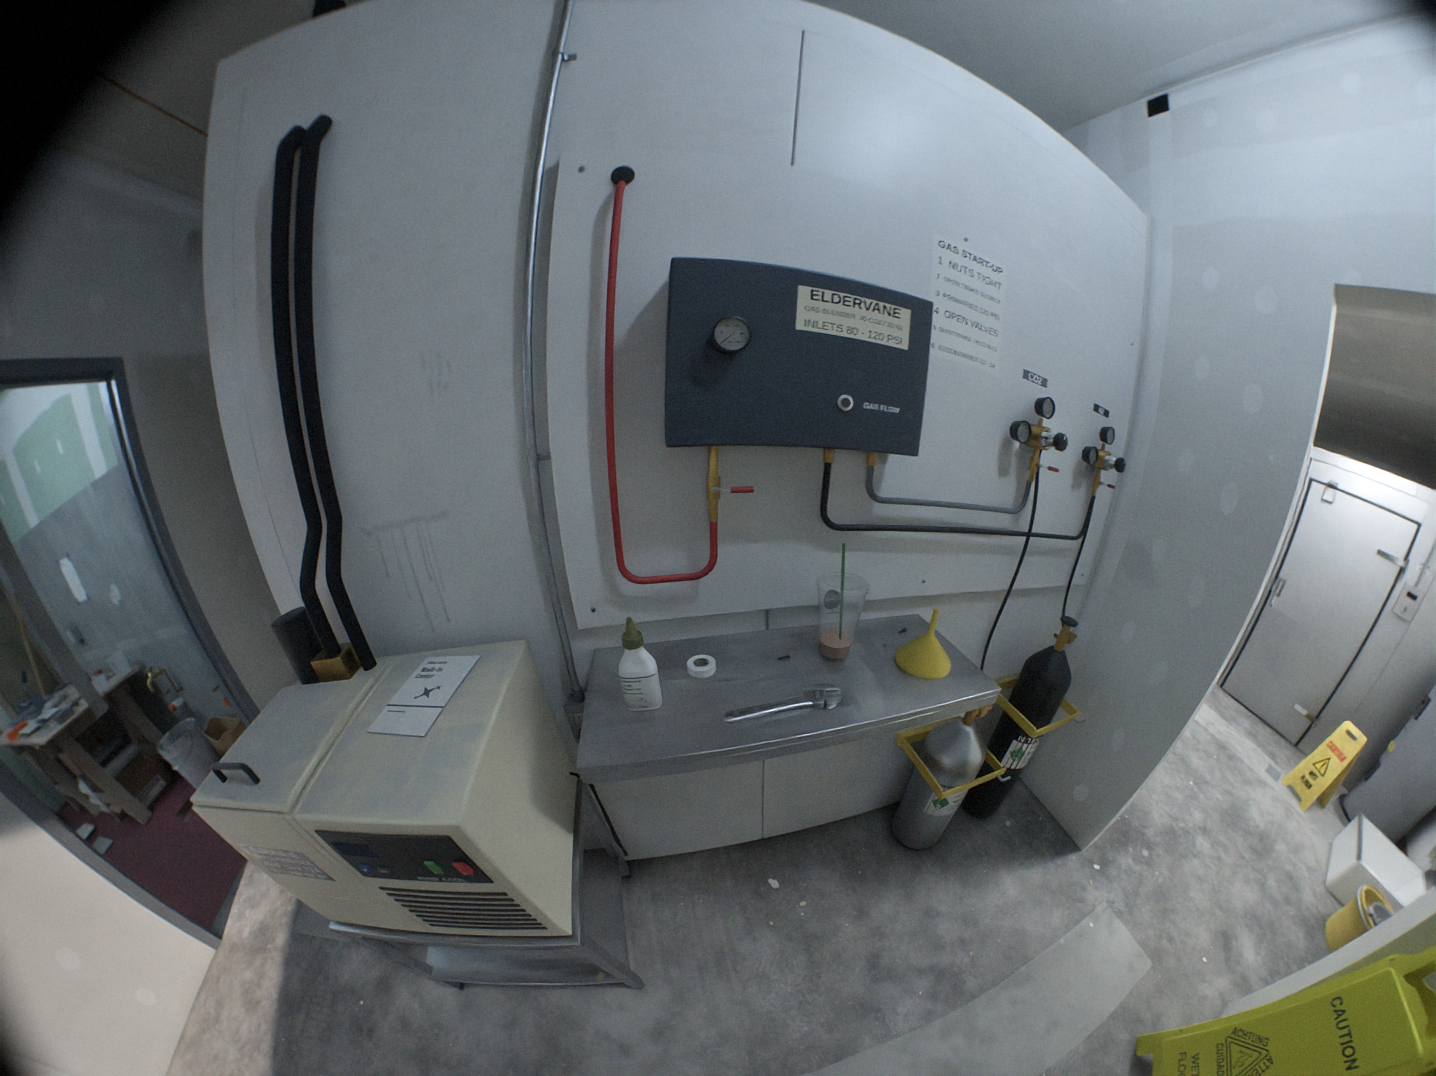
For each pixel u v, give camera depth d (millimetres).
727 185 374
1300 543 1391
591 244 376
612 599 710
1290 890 691
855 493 753
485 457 513
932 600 988
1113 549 1070
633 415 557
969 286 565
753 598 806
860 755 1233
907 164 404
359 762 335
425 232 256
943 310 587
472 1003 607
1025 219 496
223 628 609
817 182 399
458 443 480
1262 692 1805
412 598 568
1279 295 282
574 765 906
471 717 460
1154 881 1005
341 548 454
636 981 757
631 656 569
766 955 951
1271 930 599
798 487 713
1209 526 714
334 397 324
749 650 800
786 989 856
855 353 523
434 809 320
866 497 765
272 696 878
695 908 1071
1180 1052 361
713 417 521
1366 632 922
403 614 573
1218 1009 470
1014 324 630
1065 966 818
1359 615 972
